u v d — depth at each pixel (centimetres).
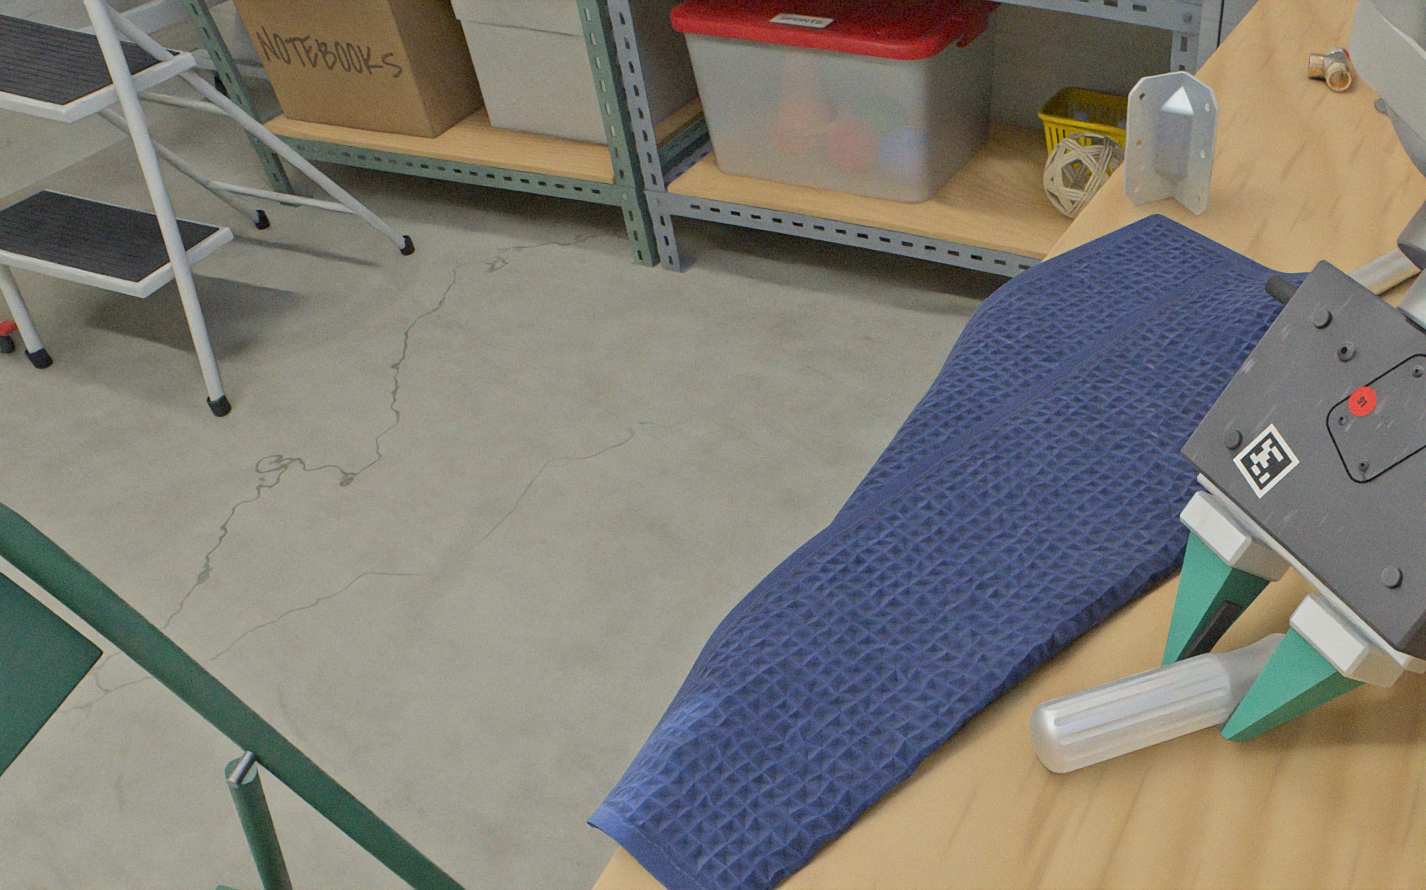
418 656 141.3
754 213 181.0
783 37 159.9
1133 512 46.0
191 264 155.2
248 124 156.8
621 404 172.4
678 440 168.2
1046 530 45.0
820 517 160.5
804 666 40.1
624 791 37.3
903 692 39.9
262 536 151.7
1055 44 188.1
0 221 156.3
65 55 141.7
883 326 187.8
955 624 41.9
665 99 193.8
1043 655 41.2
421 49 179.7
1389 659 37.0
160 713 132.6
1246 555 38.6
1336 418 35.9
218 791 126.9
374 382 173.1
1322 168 65.9
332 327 181.5
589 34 162.6
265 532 152.2
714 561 154.3
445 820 127.8
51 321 179.1
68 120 134.0
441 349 178.9
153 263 151.9
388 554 151.2
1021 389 50.5
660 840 35.8
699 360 179.8
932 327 188.4
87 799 124.4
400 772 131.0
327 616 144.0
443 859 124.9
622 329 183.9
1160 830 38.3
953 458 47.1
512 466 163.0
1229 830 38.5
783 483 164.0
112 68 135.5
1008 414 49.0
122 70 136.1
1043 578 43.5
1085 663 42.1
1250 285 55.8
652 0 180.1
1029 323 53.3
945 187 184.4
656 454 166.1
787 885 36.0
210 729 132.0
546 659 142.6
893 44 157.2
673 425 170.1
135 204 203.3
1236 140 67.1
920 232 176.6
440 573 149.8
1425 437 34.3
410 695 137.6
